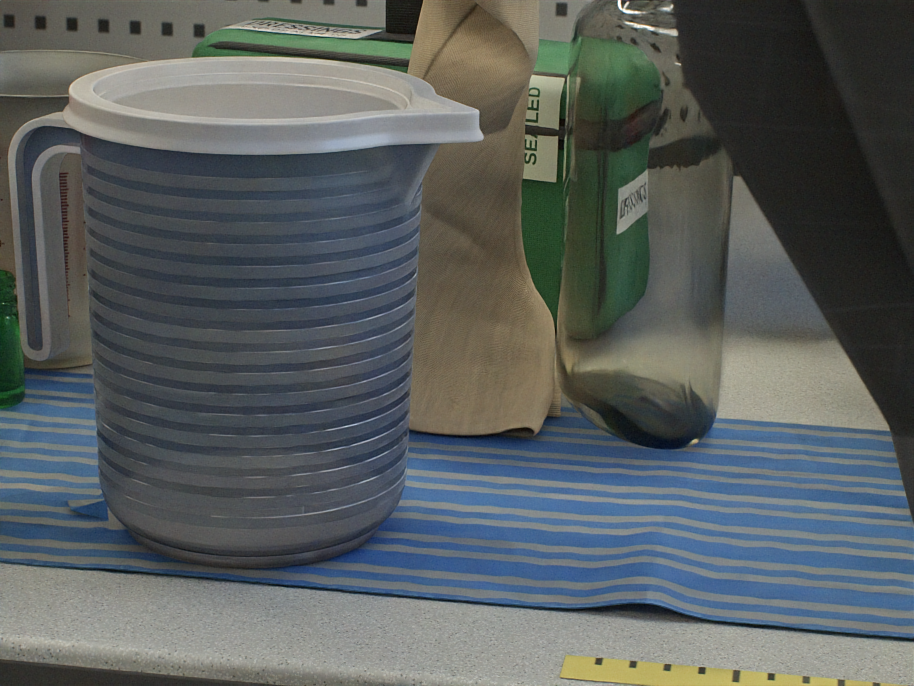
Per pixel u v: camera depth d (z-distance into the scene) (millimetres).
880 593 742
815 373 970
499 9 817
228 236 704
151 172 705
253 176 699
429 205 868
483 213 895
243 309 711
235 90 781
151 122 697
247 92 778
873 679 684
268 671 685
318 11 1387
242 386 719
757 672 685
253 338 714
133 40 1410
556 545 774
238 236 704
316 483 735
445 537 779
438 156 854
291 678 684
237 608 722
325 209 708
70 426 880
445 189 866
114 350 736
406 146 719
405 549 768
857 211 223
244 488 730
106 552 759
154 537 747
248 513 733
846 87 147
